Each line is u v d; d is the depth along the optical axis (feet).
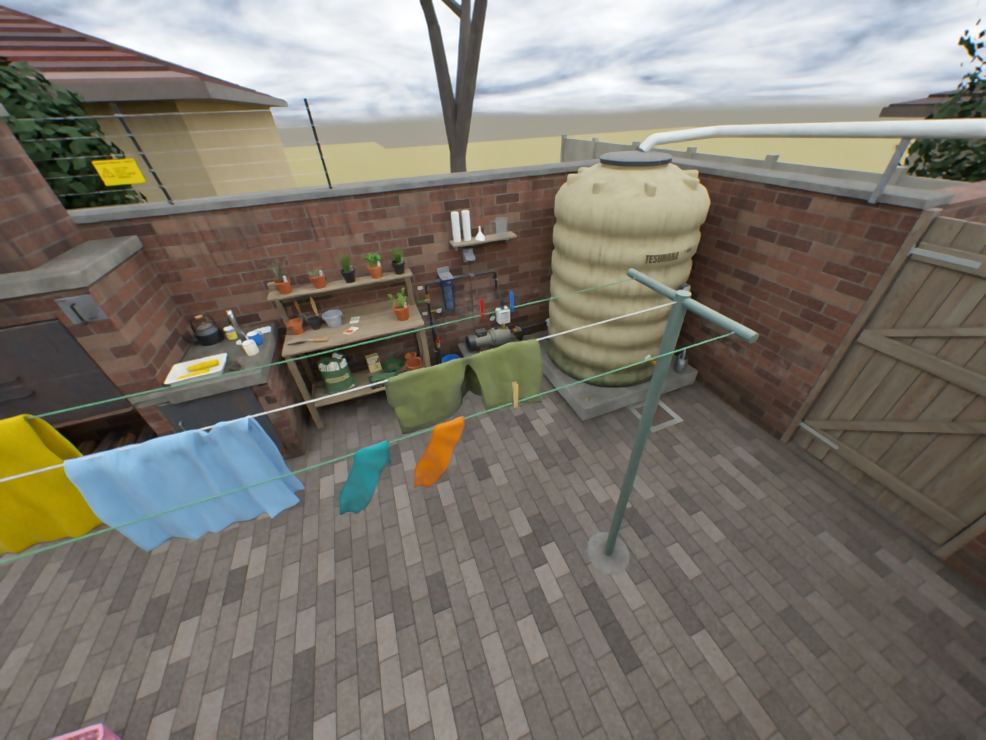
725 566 6.978
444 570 7.094
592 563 7.106
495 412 10.690
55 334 6.238
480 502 8.282
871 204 6.659
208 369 7.734
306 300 9.717
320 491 8.669
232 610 6.647
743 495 8.199
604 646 6.019
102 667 6.018
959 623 6.112
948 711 5.258
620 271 8.620
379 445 2.476
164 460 2.669
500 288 11.795
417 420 3.390
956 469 6.537
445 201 9.699
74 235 7.136
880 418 7.409
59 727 5.440
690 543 7.360
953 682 5.511
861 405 7.664
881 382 7.275
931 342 6.450
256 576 7.132
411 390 3.210
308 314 9.934
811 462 8.869
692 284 10.828
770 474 8.629
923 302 6.424
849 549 7.162
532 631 6.226
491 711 5.422
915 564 6.891
